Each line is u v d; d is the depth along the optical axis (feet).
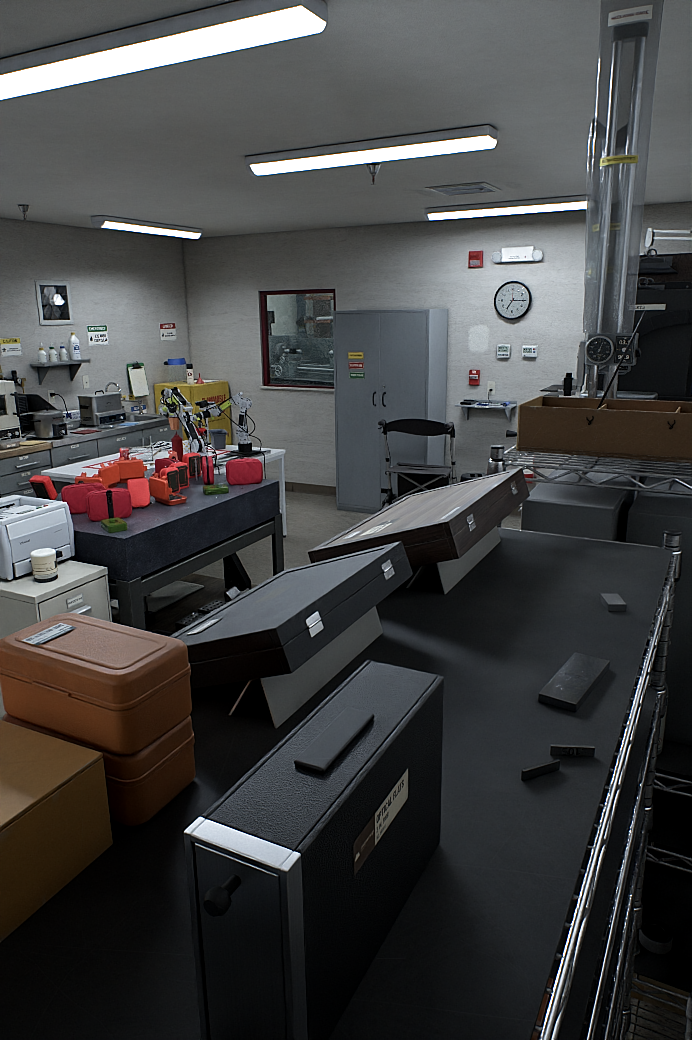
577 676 2.324
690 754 4.535
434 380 20.770
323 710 1.417
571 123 10.083
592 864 1.591
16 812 1.414
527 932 1.410
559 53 7.302
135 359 23.444
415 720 1.411
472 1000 1.273
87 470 17.278
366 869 1.271
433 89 8.428
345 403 21.729
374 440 21.584
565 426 4.480
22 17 6.214
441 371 21.184
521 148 11.607
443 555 2.902
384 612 2.917
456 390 21.626
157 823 1.728
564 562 3.457
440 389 21.273
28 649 1.750
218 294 24.618
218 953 1.128
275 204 17.202
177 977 1.326
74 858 1.559
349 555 2.822
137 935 1.417
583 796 1.800
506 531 3.952
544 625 2.774
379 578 2.534
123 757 1.666
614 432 4.356
